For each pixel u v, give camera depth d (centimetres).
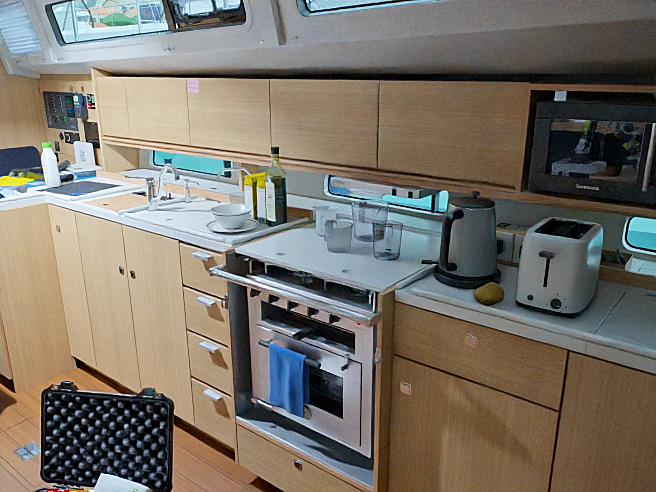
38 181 297.6
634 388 117.0
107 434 187.2
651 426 116.7
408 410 156.6
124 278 234.8
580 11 126.7
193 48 225.0
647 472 119.5
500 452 141.3
